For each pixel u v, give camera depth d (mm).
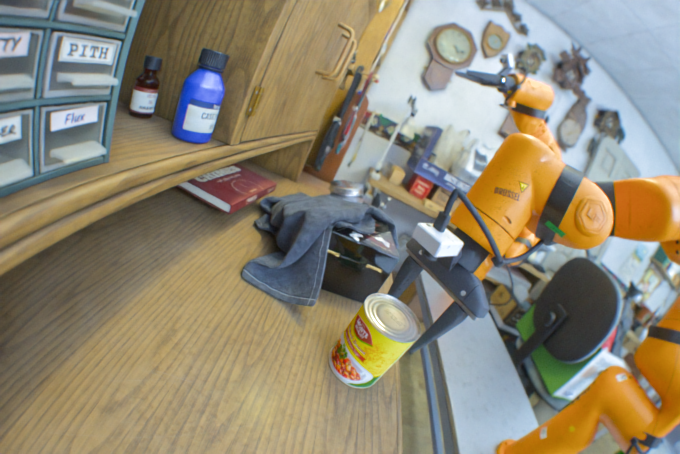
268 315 349
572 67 1090
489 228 239
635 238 216
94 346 191
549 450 303
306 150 811
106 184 135
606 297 617
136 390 184
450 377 566
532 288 1473
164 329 254
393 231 540
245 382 251
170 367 222
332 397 279
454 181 1315
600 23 771
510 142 236
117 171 149
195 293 320
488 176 248
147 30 239
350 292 450
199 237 419
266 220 540
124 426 151
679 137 906
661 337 215
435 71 1328
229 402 223
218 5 225
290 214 418
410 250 325
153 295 283
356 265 424
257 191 515
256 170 806
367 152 1643
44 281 201
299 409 249
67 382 147
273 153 827
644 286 1684
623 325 1102
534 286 1463
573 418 296
